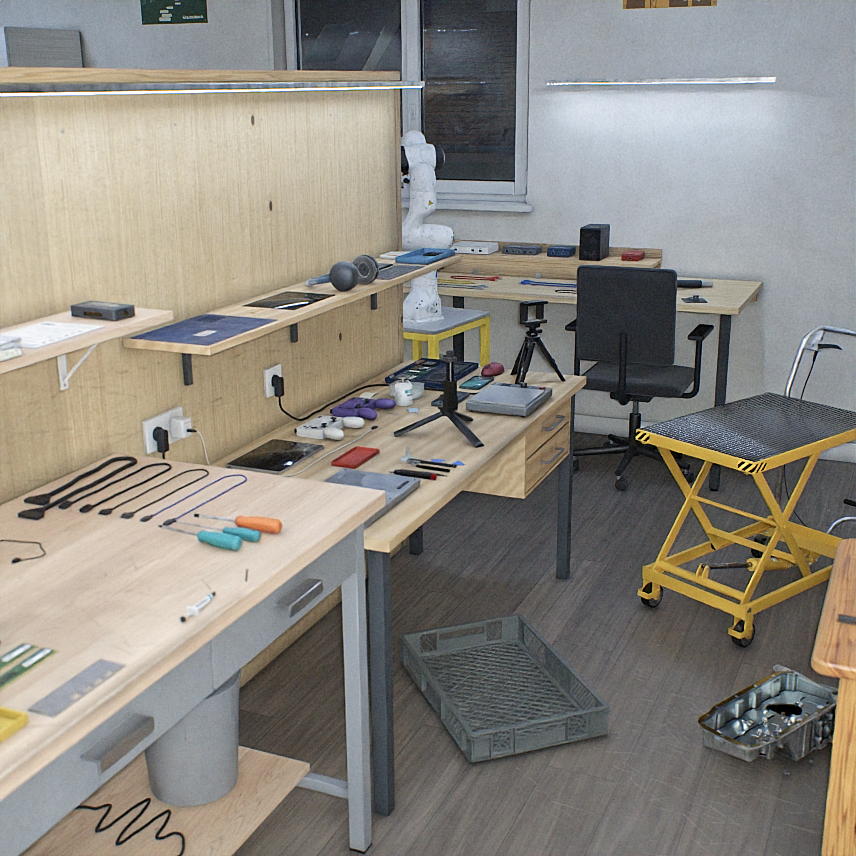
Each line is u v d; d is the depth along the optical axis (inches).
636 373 201.92
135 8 244.97
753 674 135.99
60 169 97.12
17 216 93.14
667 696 131.29
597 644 143.47
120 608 75.43
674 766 117.96
